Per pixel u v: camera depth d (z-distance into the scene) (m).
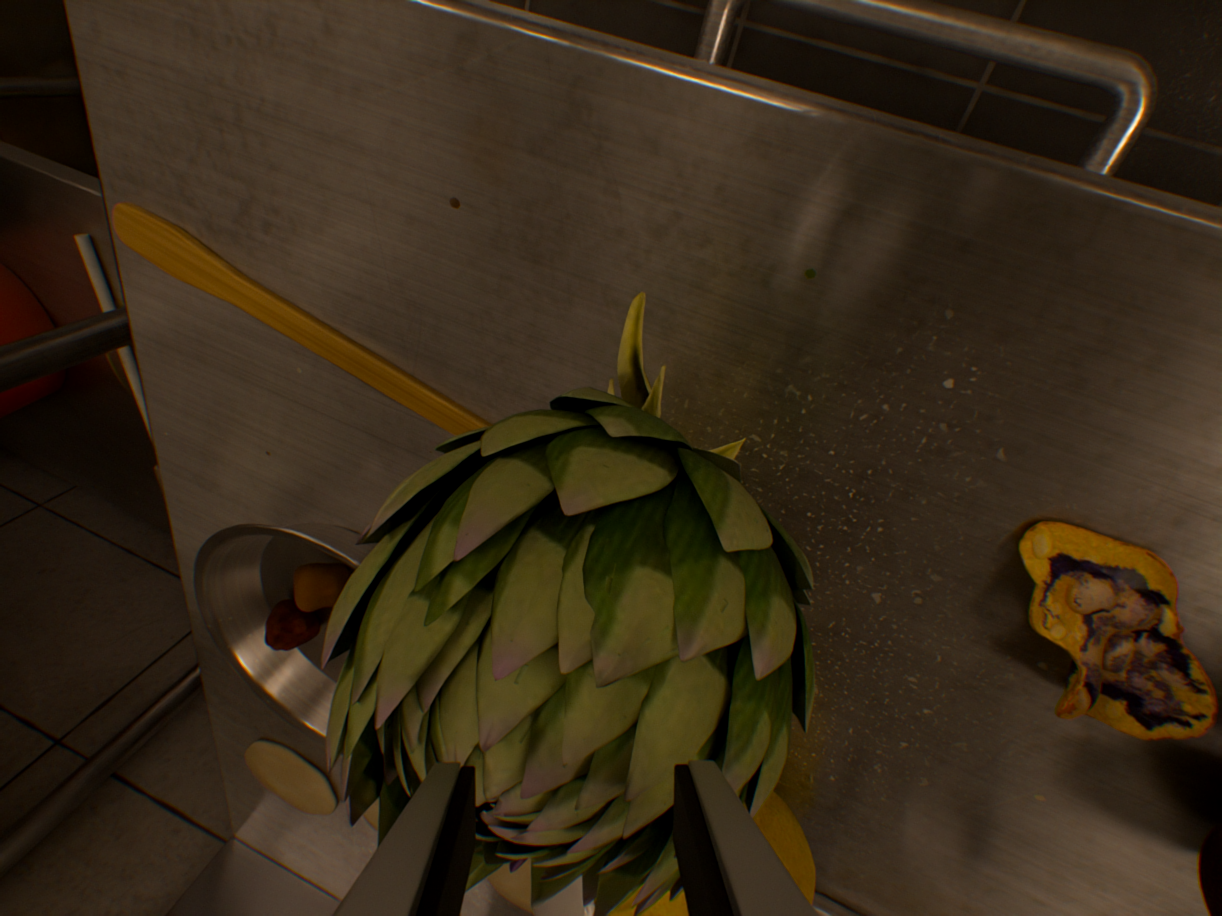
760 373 0.197
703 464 0.134
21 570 0.761
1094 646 0.185
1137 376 0.162
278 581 0.342
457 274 0.218
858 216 0.167
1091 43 0.211
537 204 0.197
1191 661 0.182
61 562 0.781
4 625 0.704
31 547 0.788
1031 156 0.170
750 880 0.065
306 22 0.195
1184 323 0.154
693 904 0.074
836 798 0.274
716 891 0.066
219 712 0.457
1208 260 0.147
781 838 0.241
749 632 0.115
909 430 0.189
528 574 0.112
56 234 0.641
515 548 0.118
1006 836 0.250
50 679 0.669
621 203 0.188
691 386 0.207
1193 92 0.712
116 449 0.787
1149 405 0.164
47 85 0.842
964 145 0.155
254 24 0.202
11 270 0.694
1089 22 0.715
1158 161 0.750
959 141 0.156
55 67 0.925
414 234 0.217
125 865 0.558
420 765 0.118
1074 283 0.158
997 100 0.775
